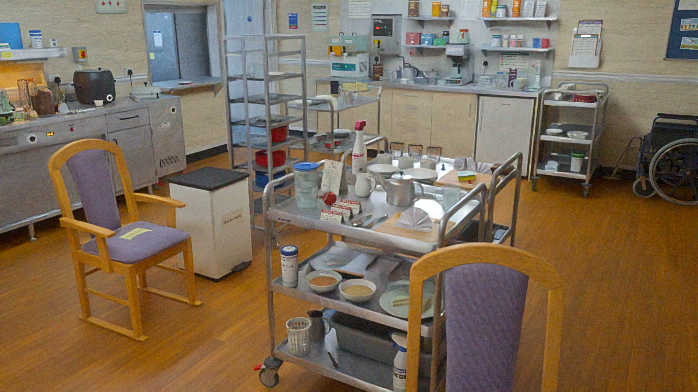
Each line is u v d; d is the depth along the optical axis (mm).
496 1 5830
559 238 4220
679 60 5221
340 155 6715
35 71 4686
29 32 4345
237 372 2649
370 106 6344
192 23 7612
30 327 3034
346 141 4792
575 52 5610
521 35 5708
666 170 5534
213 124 6650
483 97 5673
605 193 5274
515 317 1628
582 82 5562
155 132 5246
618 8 5371
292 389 2528
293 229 4408
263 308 3225
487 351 1645
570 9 5582
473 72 6242
